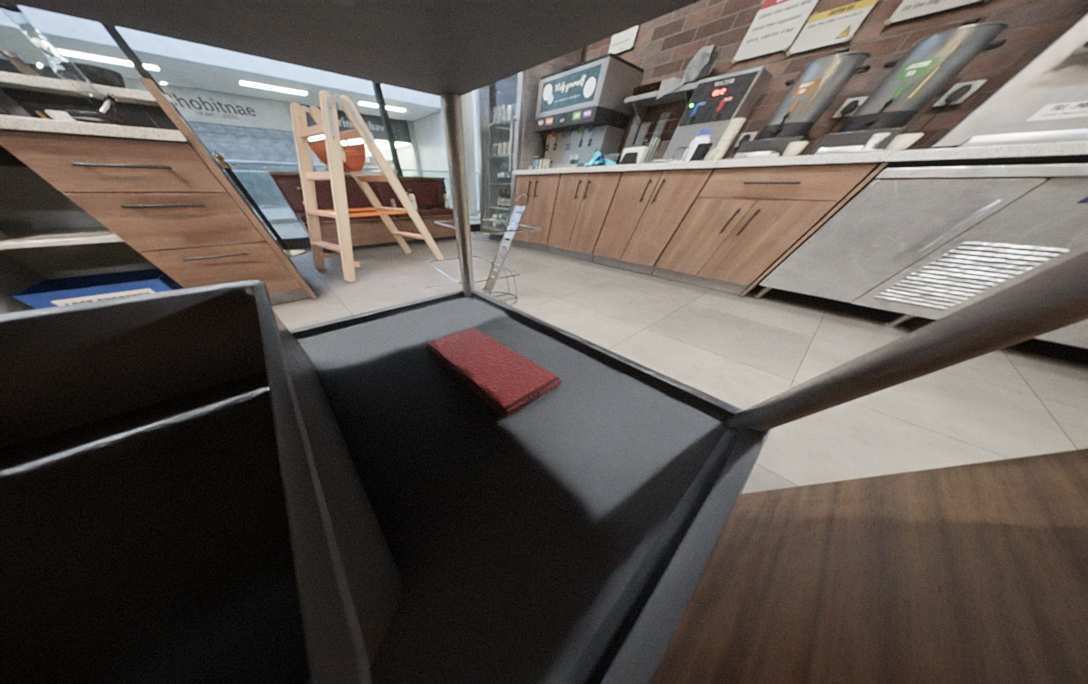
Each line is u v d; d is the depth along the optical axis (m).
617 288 1.734
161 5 0.132
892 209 1.062
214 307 0.218
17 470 0.178
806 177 1.179
